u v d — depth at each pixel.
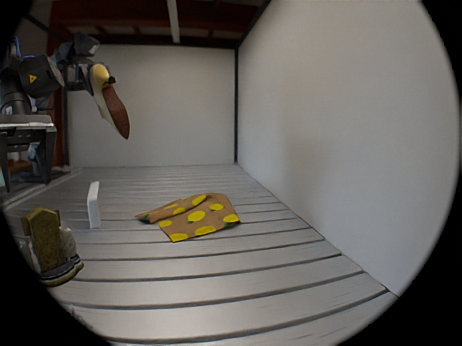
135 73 1.215
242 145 1.210
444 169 0.214
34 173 0.789
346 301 0.271
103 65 0.680
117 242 0.436
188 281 0.329
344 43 0.397
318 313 0.256
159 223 0.528
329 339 0.207
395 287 0.263
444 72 0.209
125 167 1.220
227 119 1.331
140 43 1.190
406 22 0.258
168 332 0.229
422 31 0.234
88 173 1.045
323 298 0.283
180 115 1.277
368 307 0.249
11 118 0.283
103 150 1.206
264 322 0.248
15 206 0.550
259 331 0.240
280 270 0.357
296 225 0.529
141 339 0.213
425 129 0.244
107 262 0.363
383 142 0.315
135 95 1.222
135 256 0.390
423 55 0.239
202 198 0.622
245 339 0.222
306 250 0.416
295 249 0.422
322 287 0.307
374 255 0.319
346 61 0.395
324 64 0.466
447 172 0.209
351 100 0.386
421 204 0.245
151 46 1.222
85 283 0.299
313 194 0.514
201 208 0.589
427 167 0.240
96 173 1.052
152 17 1.964
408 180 0.269
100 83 0.609
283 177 0.684
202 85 1.290
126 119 0.660
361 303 0.270
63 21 1.815
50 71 0.335
